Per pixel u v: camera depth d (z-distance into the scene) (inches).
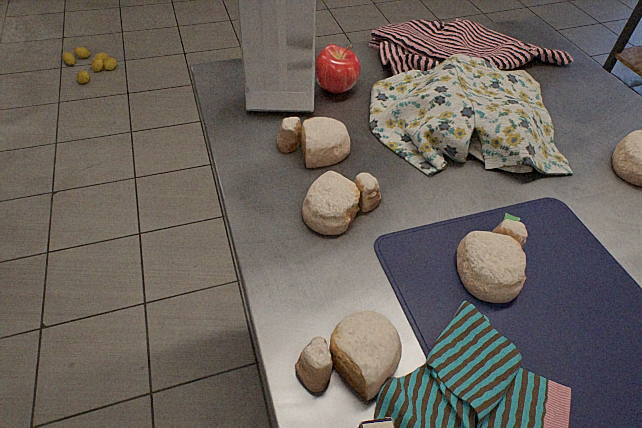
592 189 25.62
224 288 62.24
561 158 26.72
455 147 25.82
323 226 22.53
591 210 24.60
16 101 87.42
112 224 68.93
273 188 25.04
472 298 20.82
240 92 30.71
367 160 26.70
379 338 17.60
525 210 24.40
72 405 52.08
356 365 17.05
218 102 29.93
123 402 52.43
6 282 62.11
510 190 25.41
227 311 60.01
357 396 17.90
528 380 18.36
